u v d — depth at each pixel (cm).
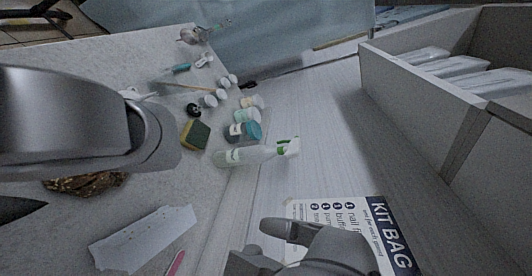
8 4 87.0
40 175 6.5
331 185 45.5
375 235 33.5
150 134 11.1
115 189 29.1
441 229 31.2
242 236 40.8
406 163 43.6
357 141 55.0
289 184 50.2
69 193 23.5
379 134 54.3
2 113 5.4
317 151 57.3
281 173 54.7
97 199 26.7
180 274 34.9
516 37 48.3
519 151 20.0
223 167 57.4
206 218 44.9
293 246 36.7
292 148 47.2
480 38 58.1
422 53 59.3
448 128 30.7
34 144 5.6
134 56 39.4
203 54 62.1
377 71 55.6
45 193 22.3
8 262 18.7
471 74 41.8
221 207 49.7
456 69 45.6
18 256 19.4
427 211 34.0
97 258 23.5
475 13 55.7
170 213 30.7
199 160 48.5
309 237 15.7
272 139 71.4
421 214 34.0
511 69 38.8
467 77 40.8
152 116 13.7
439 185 37.1
